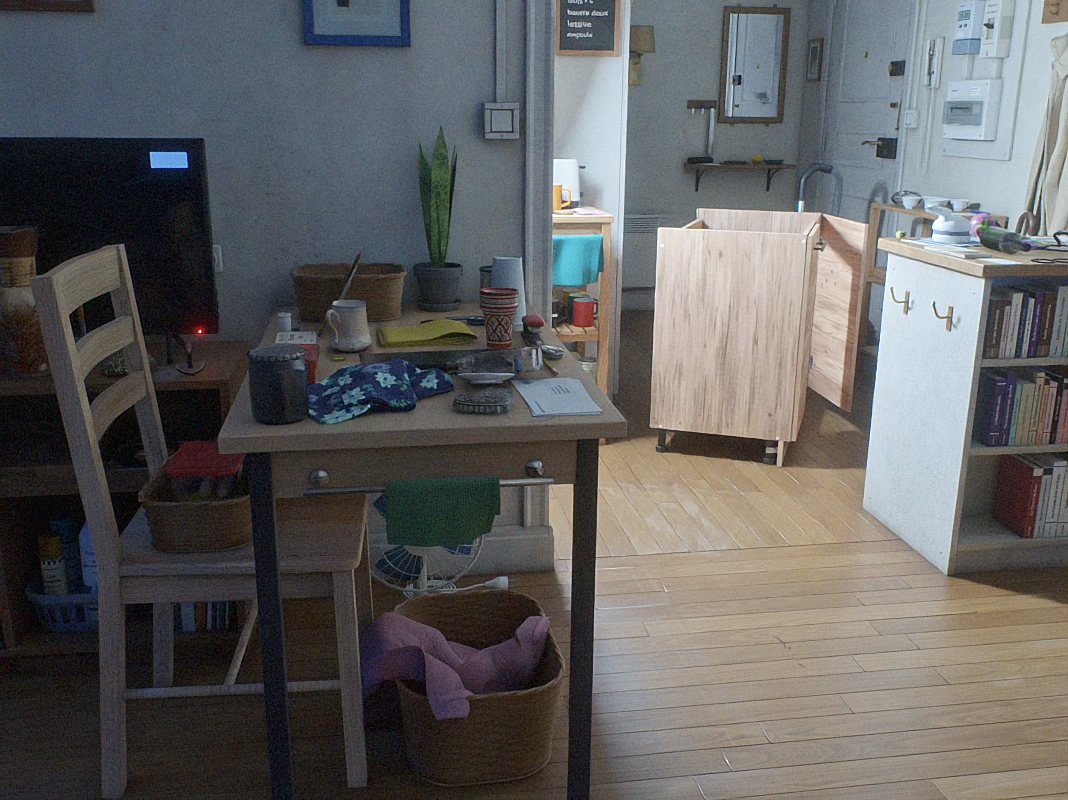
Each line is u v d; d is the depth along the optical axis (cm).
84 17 227.2
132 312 199.4
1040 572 281.8
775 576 277.8
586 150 399.0
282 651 166.6
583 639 174.7
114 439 245.5
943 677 228.9
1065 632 249.3
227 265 246.5
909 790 190.6
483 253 255.5
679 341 362.9
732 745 203.6
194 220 225.4
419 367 187.2
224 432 153.2
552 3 240.8
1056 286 263.3
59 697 217.8
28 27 226.0
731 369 359.6
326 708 214.8
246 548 182.0
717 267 352.0
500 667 201.2
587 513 168.5
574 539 170.9
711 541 300.0
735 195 637.6
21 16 225.2
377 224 249.5
